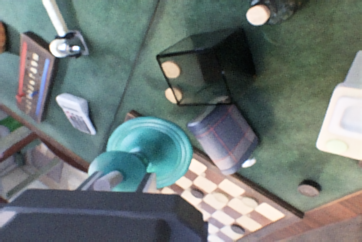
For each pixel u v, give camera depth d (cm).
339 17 29.9
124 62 49.6
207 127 37.7
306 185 44.9
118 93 55.9
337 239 162.1
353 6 28.7
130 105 56.4
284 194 51.1
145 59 46.8
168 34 41.5
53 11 47.3
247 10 34.0
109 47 49.1
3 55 68.1
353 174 41.4
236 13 34.8
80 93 62.3
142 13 41.4
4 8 56.4
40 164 323.2
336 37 31.2
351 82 25.4
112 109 60.2
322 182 45.1
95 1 44.2
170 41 42.2
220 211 62.9
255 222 59.1
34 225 15.1
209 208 64.4
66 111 66.2
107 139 69.2
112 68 52.1
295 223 54.8
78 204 16.7
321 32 31.6
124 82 52.9
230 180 53.4
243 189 53.2
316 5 30.2
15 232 14.6
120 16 43.7
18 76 67.3
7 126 170.4
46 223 15.3
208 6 36.0
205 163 53.8
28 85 67.7
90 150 77.3
